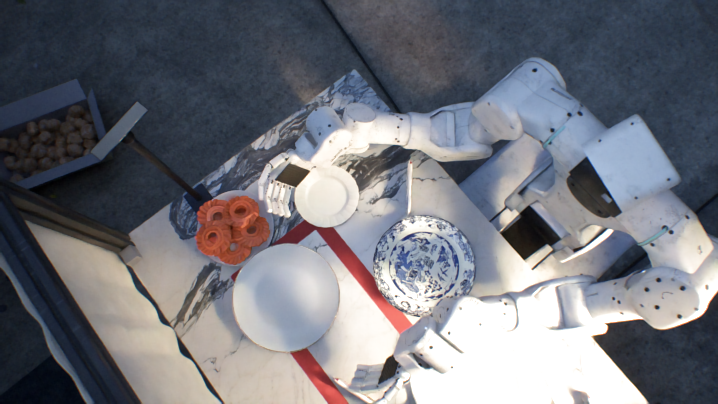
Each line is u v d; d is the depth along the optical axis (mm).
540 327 1151
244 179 1455
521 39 2328
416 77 2292
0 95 2312
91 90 2129
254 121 2256
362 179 1448
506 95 1015
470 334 1078
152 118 2269
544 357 1325
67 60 2347
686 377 1968
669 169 806
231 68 2320
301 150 1246
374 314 1359
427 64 2307
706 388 1957
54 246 1074
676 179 806
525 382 1311
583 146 866
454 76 2290
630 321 2023
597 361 1319
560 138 962
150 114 2274
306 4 2392
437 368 1091
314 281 1375
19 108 2146
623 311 1079
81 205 2180
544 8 2364
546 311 1161
